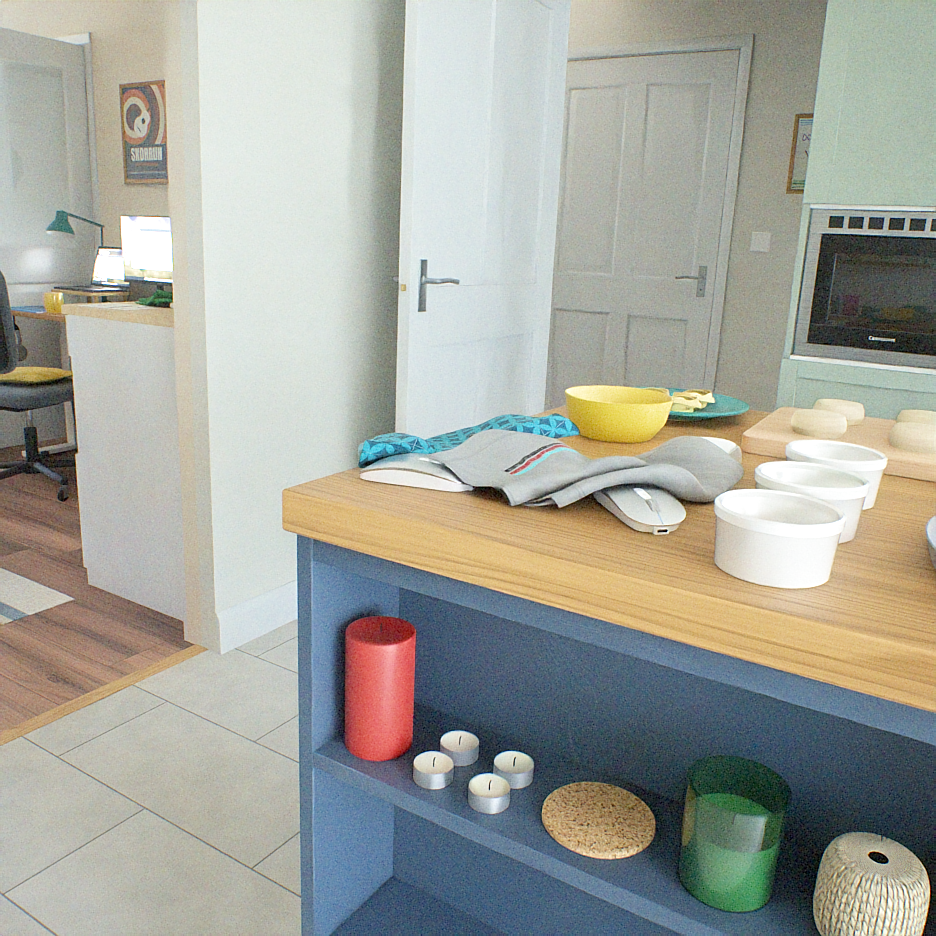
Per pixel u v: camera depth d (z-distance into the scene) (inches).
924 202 80.90
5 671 87.47
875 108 81.79
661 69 160.05
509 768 31.85
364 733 32.37
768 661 21.89
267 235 89.30
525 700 33.90
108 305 103.02
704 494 29.83
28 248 170.98
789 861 28.15
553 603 25.02
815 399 90.00
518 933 36.51
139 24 163.56
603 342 177.45
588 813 29.82
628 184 167.75
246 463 92.47
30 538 125.11
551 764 33.00
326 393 101.54
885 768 26.90
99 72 172.19
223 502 90.60
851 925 23.63
